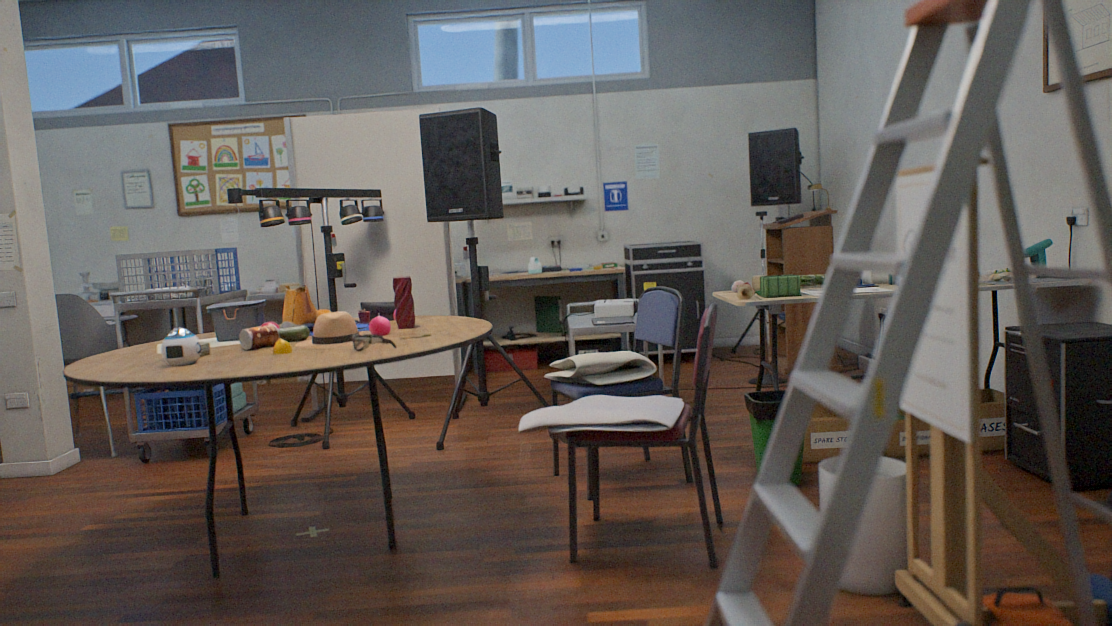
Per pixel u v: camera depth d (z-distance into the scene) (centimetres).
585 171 716.6
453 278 545.6
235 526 338.6
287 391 648.3
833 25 661.1
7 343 433.0
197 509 364.3
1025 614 212.3
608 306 501.1
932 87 500.2
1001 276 363.8
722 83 708.8
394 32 704.8
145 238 723.1
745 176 716.8
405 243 543.3
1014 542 272.9
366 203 540.6
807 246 575.5
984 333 457.7
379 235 542.8
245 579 283.4
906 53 176.6
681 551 283.3
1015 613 212.8
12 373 434.6
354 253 544.0
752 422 348.7
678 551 283.4
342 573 283.2
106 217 721.3
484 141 440.0
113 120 712.7
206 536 328.9
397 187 539.6
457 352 548.0
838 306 183.3
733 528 301.2
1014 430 349.6
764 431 339.4
